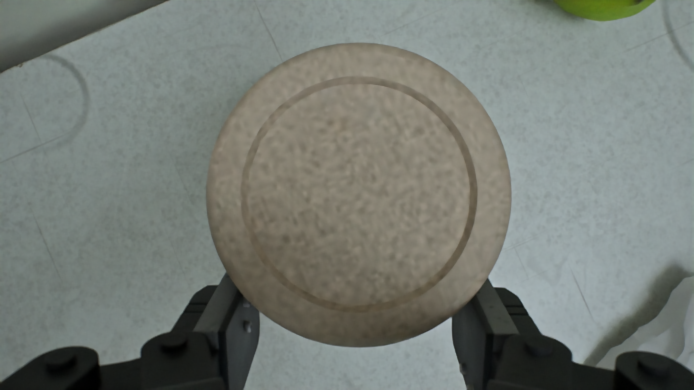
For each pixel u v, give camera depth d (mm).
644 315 310
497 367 111
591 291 310
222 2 315
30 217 311
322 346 309
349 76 122
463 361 137
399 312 120
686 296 287
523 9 316
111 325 309
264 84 122
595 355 309
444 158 124
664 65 315
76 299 309
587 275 311
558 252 311
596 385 103
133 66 314
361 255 123
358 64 122
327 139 124
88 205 311
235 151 122
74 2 301
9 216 311
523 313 130
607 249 311
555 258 311
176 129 313
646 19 316
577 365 110
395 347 309
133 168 312
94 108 313
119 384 104
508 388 85
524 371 99
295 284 123
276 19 315
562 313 310
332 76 122
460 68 315
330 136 124
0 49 314
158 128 313
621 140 313
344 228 123
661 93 314
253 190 124
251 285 121
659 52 315
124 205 311
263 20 315
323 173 124
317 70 122
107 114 313
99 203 311
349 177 124
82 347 106
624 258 311
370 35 315
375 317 120
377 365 308
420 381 308
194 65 314
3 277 309
